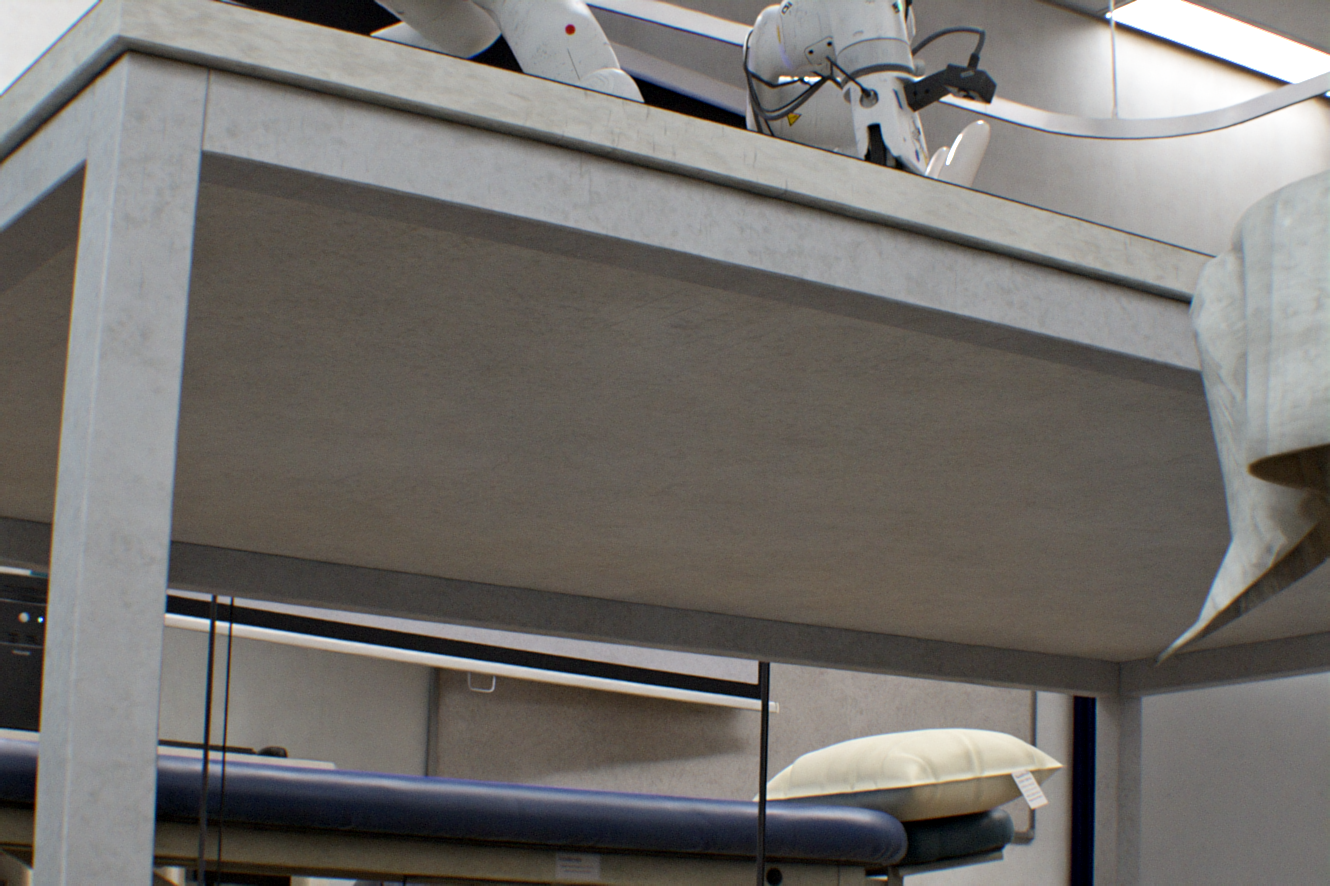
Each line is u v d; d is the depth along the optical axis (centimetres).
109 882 100.2
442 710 628.6
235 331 156.3
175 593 544.3
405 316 151.6
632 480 199.8
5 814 319.7
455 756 628.4
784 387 166.9
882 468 192.1
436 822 340.6
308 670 611.3
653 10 472.5
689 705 670.2
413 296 147.0
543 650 618.2
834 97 280.5
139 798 101.7
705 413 175.3
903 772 391.2
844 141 282.7
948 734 403.4
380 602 247.9
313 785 332.8
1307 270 83.6
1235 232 88.9
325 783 334.0
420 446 189.4
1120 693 302.8
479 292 145.8
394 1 237.4
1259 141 841.9
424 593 250.9
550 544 230.9
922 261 131.1
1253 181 836.2
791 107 263.8
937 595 254.4
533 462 194.0
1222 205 824.8
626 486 202.3
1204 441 179.0
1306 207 84.7
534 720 643.0
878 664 282.2
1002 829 412.3
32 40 596.5
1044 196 777.8
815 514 211.9
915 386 165.4
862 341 154.2
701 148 122.8
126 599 102.9
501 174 117.1
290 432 185.8
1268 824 312.3
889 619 272.2
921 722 713.3
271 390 172.3
